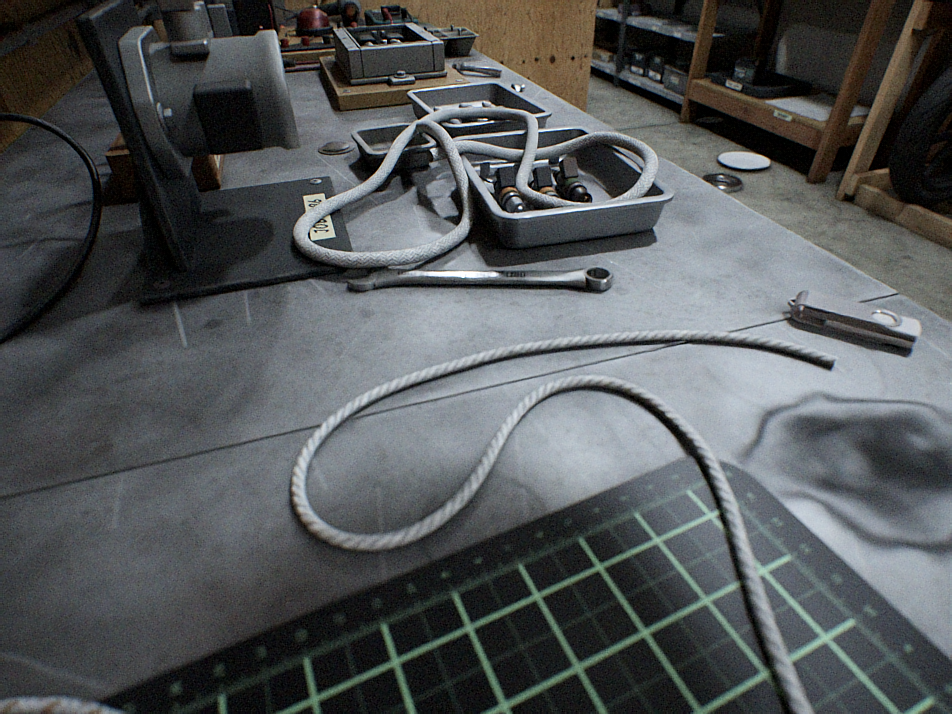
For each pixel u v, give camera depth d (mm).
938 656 171
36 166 549
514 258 380
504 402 269
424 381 282
